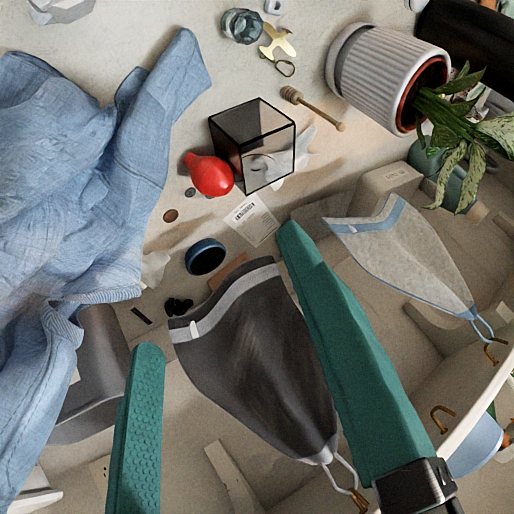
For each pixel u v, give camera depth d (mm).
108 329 386
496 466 437
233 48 270
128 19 195
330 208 591
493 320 440
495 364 318
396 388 73
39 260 200
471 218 640
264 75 318
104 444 483
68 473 438
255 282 371
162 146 257
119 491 105
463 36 308
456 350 553
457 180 642
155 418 150
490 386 286
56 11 142
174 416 530
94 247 272
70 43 182
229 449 496
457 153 277
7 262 168
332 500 311
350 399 69
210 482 457
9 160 176
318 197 609
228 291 352
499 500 391
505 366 299
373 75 290
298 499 394
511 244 807
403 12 334
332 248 756
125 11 188
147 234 408
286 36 289
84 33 183
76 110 192
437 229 833
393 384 73
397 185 620
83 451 469
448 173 284
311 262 113
